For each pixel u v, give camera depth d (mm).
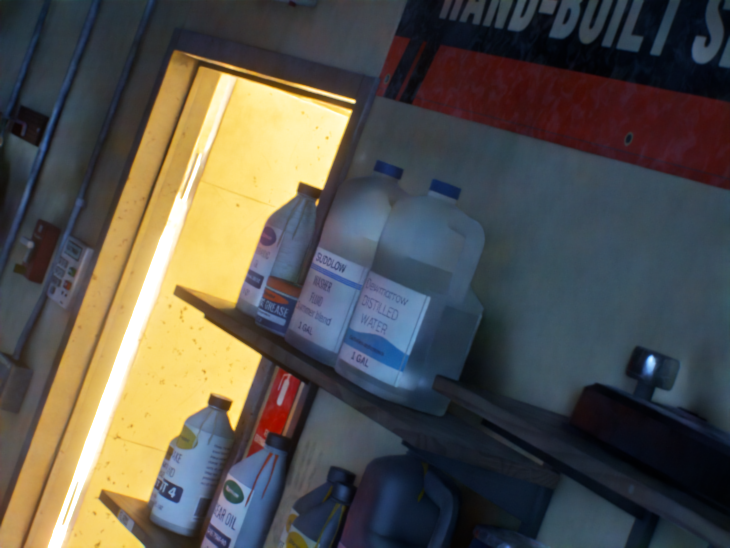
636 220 2724
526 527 2700
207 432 3240
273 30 4070
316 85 3767
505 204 3044
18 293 5012
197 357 4611
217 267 4591
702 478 2073
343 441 3267
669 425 2159
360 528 2658
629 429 2218
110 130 4774
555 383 2775
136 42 4753
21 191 5255
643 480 2060
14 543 4580
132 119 4660
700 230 2589
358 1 3747
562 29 3051
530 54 3114
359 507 2681
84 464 6189
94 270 4539
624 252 2726
